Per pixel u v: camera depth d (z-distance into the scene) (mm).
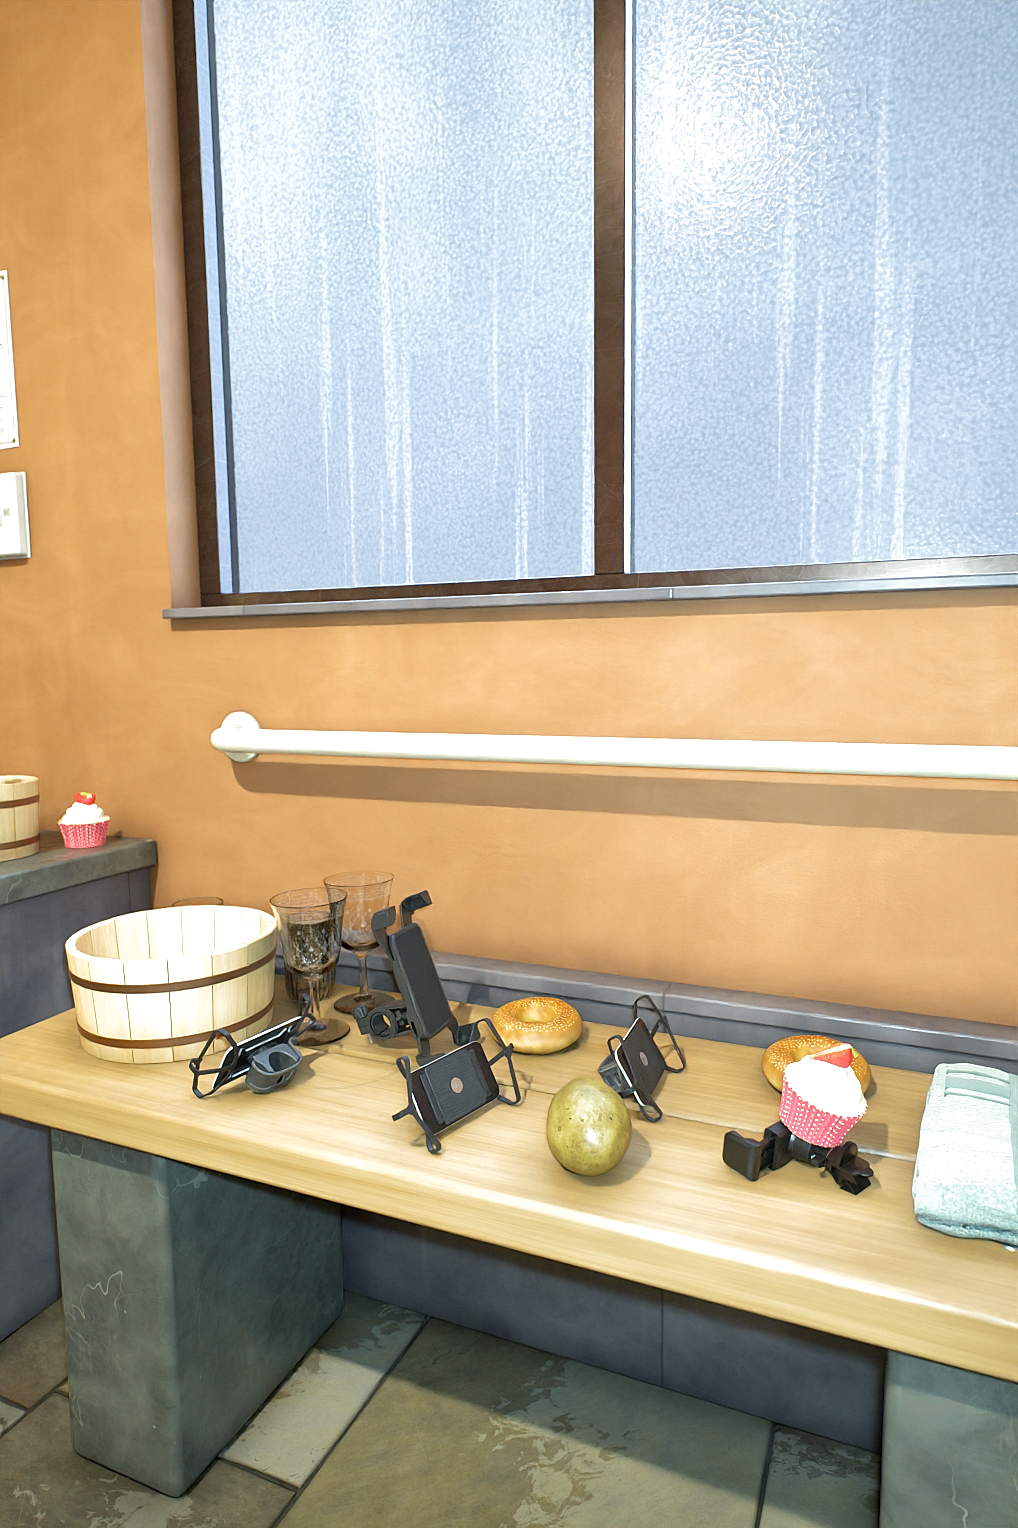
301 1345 1148
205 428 1345
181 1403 955
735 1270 648
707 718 1039
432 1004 977
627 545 1129
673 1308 1091
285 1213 1108
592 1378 1125
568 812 1119
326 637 1230
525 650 1118
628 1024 1074
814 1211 696
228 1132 828
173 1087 913
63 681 1431
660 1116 829
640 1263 677
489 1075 872
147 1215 928
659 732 1063
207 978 971
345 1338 1196
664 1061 932
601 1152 713
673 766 993
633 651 1065
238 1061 895
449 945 1206
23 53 1328
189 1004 967
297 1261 1134
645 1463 1004
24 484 1414
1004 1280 617
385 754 1132
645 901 1092
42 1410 1084
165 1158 923
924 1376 639
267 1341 1085
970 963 958
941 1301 598
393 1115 772
